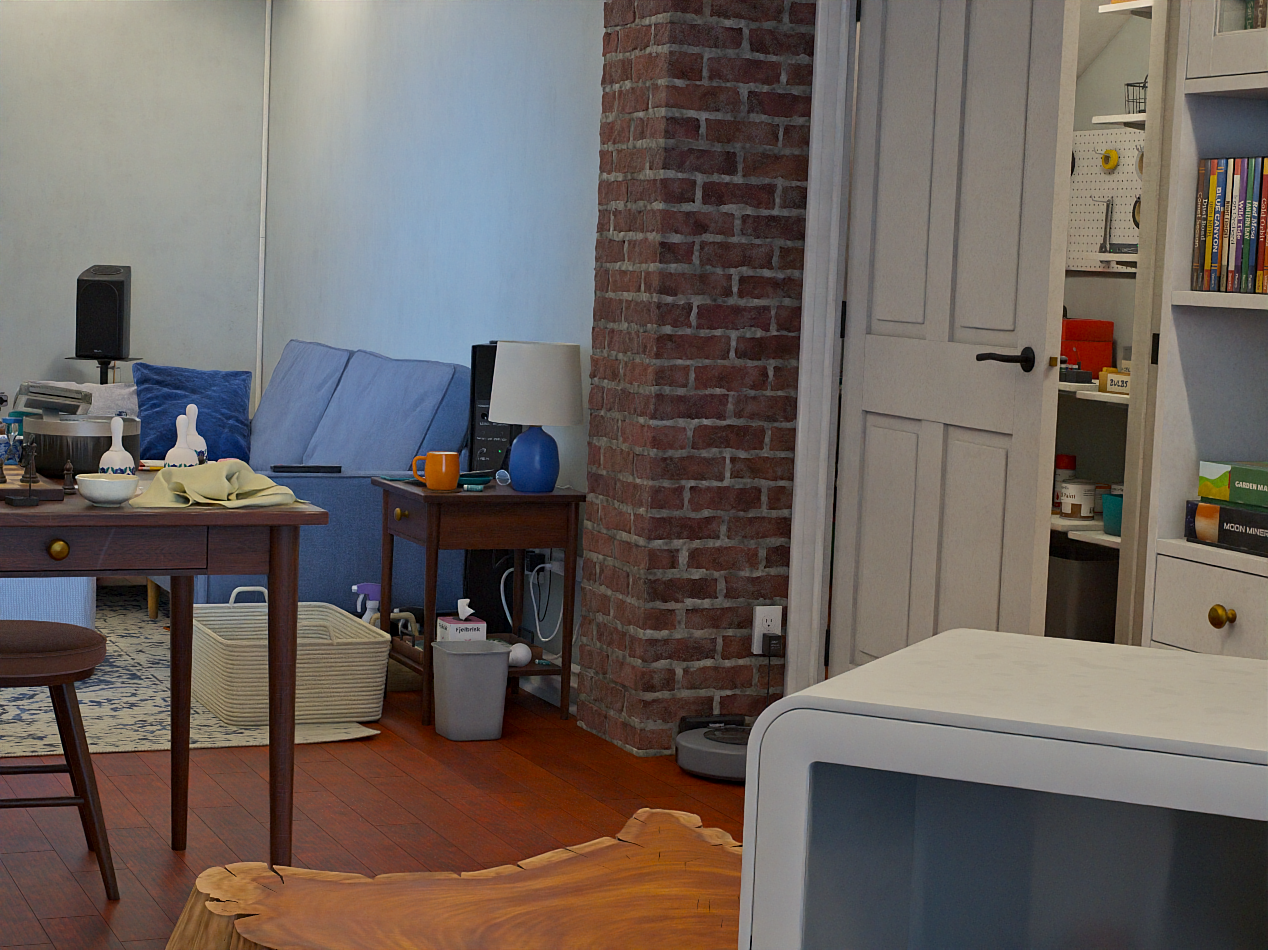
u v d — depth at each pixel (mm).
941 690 1671
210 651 5854
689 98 5499
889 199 5514
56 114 8736
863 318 5621
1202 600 3341
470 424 6383
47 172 8744
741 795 5253
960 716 1587
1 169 8677
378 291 7763
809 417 5688
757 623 5678
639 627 5614
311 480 6411
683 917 2824
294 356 8048
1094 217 7793
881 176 5567
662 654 5614
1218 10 3317
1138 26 7608
